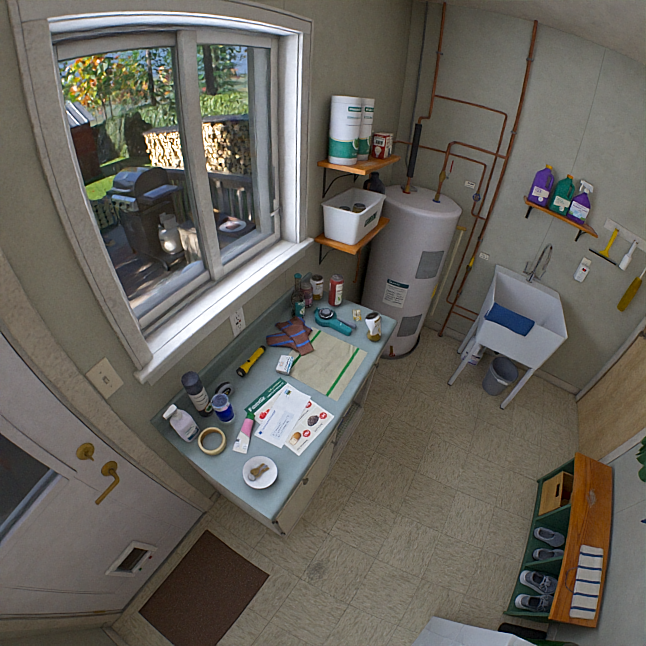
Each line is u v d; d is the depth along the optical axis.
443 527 1.425
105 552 0.778
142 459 0.841
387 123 1.516
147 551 1.053
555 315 1.651
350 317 1.352
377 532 1.424
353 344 1.234
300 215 1.137
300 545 1.366
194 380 0.827
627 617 0.448
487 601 1.058
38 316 0.417
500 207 1.663
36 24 0.155
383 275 1.885
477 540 1.343
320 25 0.677
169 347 0.789
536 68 0.959
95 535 0.718
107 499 0.750
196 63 0.521
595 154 1.063
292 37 0.649
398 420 1.957
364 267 2.276
